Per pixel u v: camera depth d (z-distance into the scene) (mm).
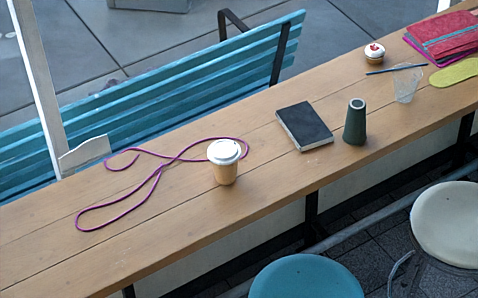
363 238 3488
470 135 3744
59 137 2613
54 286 2241
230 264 3321
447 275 3348
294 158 2537
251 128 2633
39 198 2459
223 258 3279
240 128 2634
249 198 2431
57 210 2424
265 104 2708
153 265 2287
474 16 2957
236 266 3353
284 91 2748
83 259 2299
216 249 3216
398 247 3451
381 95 2719
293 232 3429
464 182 2818
